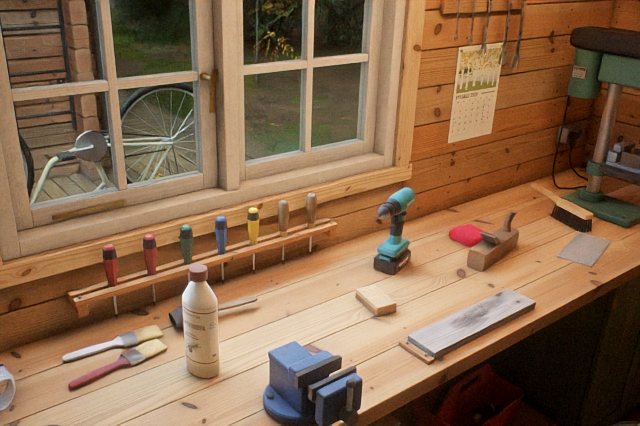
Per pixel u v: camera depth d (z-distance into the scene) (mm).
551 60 2455
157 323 1604
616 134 2715
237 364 1463
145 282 1559
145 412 1308
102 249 1495
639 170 2194
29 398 1334
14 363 1439
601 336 2131
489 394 2388
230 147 1693
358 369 1461
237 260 1827
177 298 1716
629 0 2549
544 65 2438
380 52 1965
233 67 1616
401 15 1896
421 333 1564
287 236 1814
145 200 1637
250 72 1707
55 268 1475
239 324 1612
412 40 1937
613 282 1914
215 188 1752
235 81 1634
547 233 2181
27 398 1334
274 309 1682
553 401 2348
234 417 1303
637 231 2224
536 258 2005
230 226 1747
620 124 2692
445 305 1729
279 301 1719
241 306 1690
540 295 1795
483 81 2238
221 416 1304
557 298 1783
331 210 1994
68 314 1555
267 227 1855
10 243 1409
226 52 1589
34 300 1489
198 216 1676
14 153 1399
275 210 1828
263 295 1745
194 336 1370
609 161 2273
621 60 2156
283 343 1544
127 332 1540
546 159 2680
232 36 1584
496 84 2289
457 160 2304
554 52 2450
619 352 2276
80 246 1498
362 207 2077
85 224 1512
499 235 2006
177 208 1644
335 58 1870
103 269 1572
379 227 2163
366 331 1603
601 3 2534
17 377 1395
